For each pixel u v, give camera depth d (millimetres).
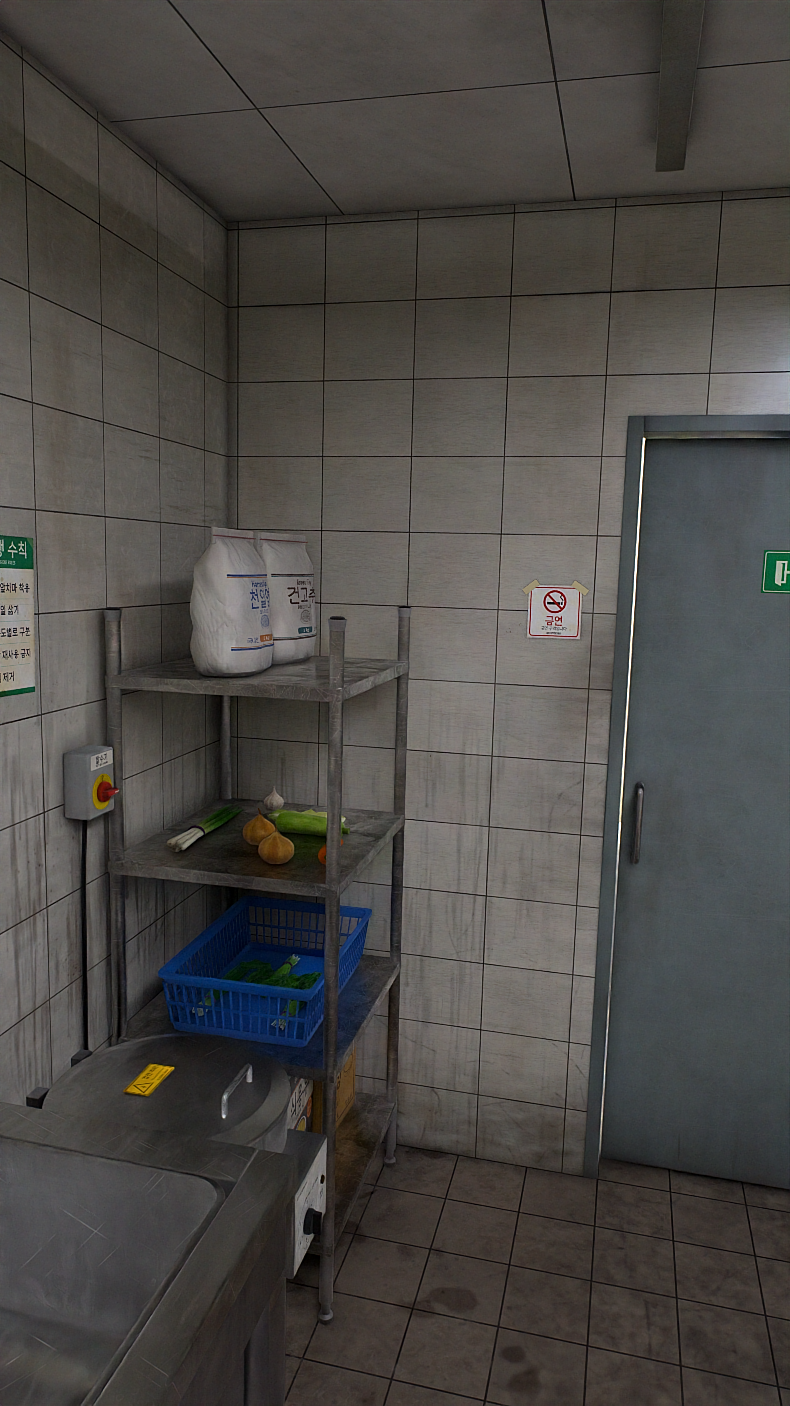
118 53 1721
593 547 2458
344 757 2700
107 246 2012
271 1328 1713
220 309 2559
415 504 2554
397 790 2559
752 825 2537
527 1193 2621
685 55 1566
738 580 2463
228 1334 1195
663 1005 2661
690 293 2322
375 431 2553
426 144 2061
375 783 2688
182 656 2464
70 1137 1423
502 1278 2306
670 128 1826
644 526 2500
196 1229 1347
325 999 2042
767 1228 2506
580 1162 2695
